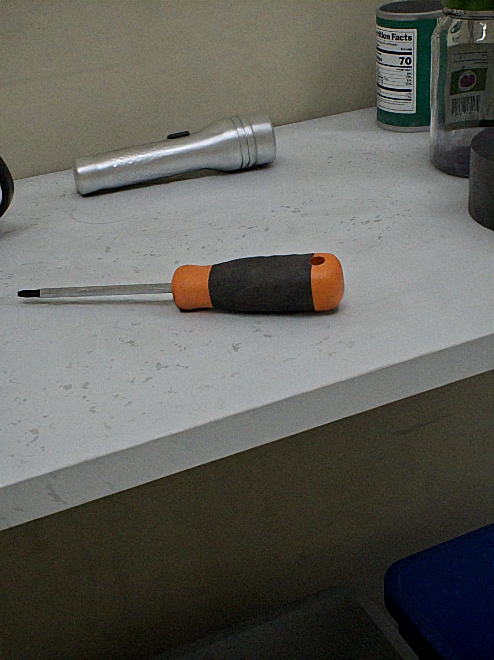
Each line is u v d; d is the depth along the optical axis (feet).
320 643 3.354
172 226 2.246
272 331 1.750
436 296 1.825
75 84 2.606
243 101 2.835
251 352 1.687
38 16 2.491
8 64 2.510
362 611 3.239
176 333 1.771
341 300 1.840
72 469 1.434
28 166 2.647
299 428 1.590
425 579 3.456
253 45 2.774
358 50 2.925
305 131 2.839
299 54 2.847
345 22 2.867
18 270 2.085
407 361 1.629
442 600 3.541
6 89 2.535
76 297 1.941
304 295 1.749
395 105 2.731
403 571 3.382
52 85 2.581
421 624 3.150
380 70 2.732
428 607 3.523
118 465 1.467
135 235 2.214
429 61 2.651
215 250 2.101
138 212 2.345
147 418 1.524
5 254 2.171
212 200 2.380
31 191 2.543
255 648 3.229
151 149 2.463
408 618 3.189
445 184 2.356
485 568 3.573
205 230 2.209
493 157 2.036
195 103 2.774
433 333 1.699
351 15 2.865
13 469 1.428
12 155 2.615
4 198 2.165
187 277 1.807
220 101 2.805
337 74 2.929
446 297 1.818
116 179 2.452
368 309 1.799
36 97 2.576
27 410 1.572
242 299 1.780
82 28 2.551
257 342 1.718
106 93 2.652
